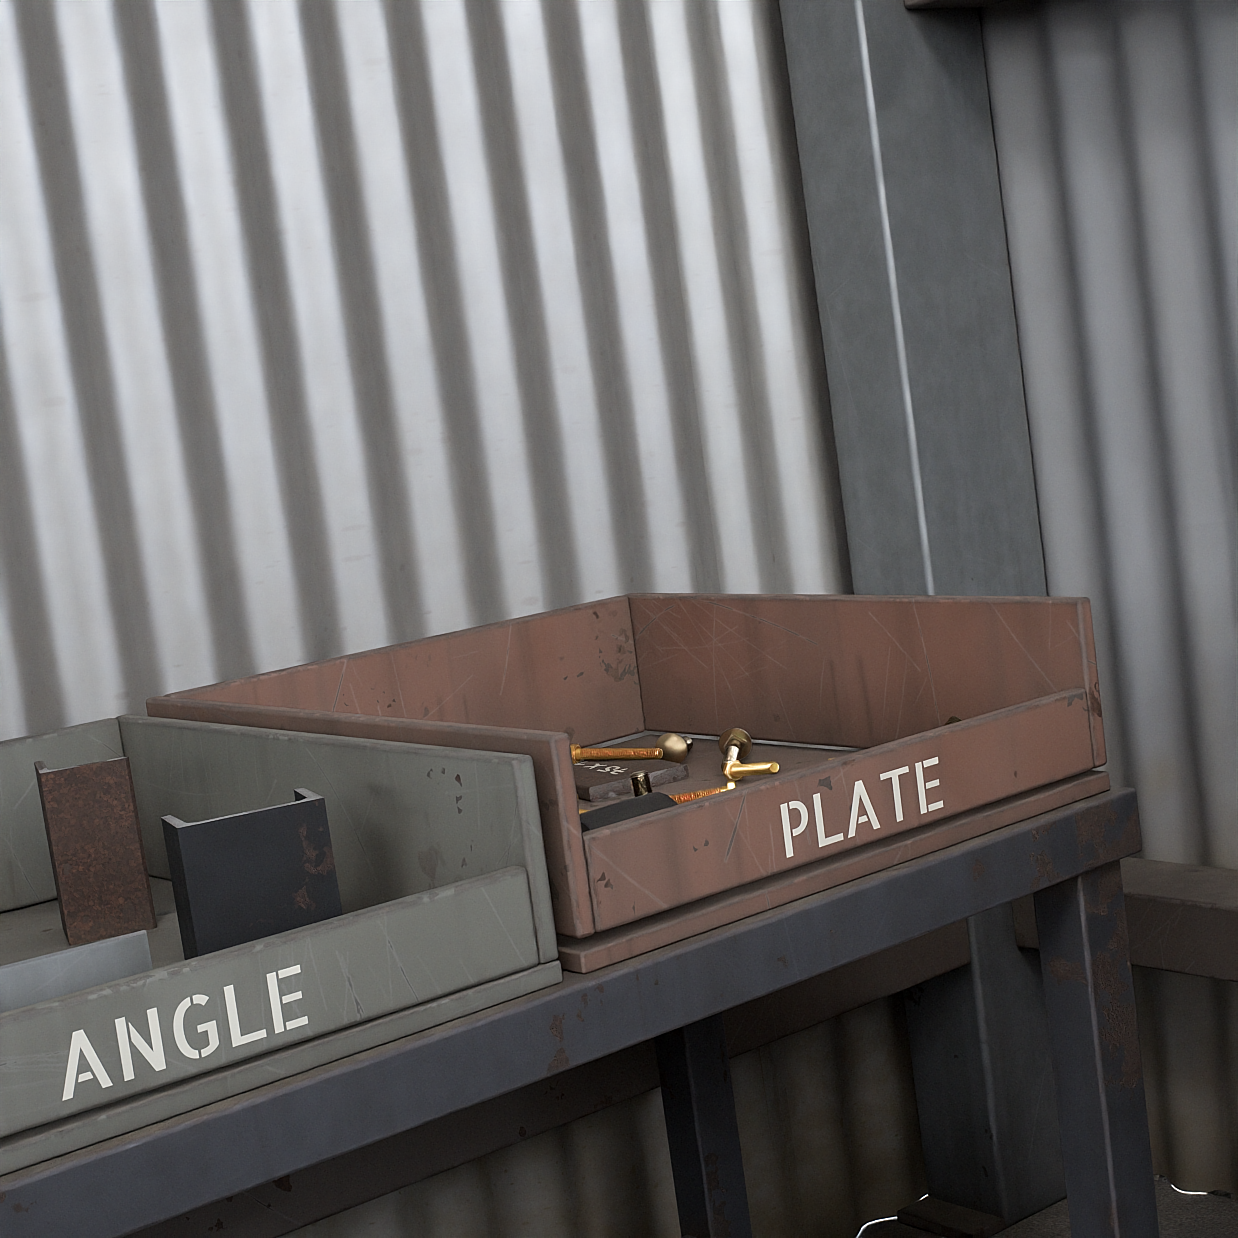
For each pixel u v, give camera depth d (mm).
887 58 1921
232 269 1663
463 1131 1673
